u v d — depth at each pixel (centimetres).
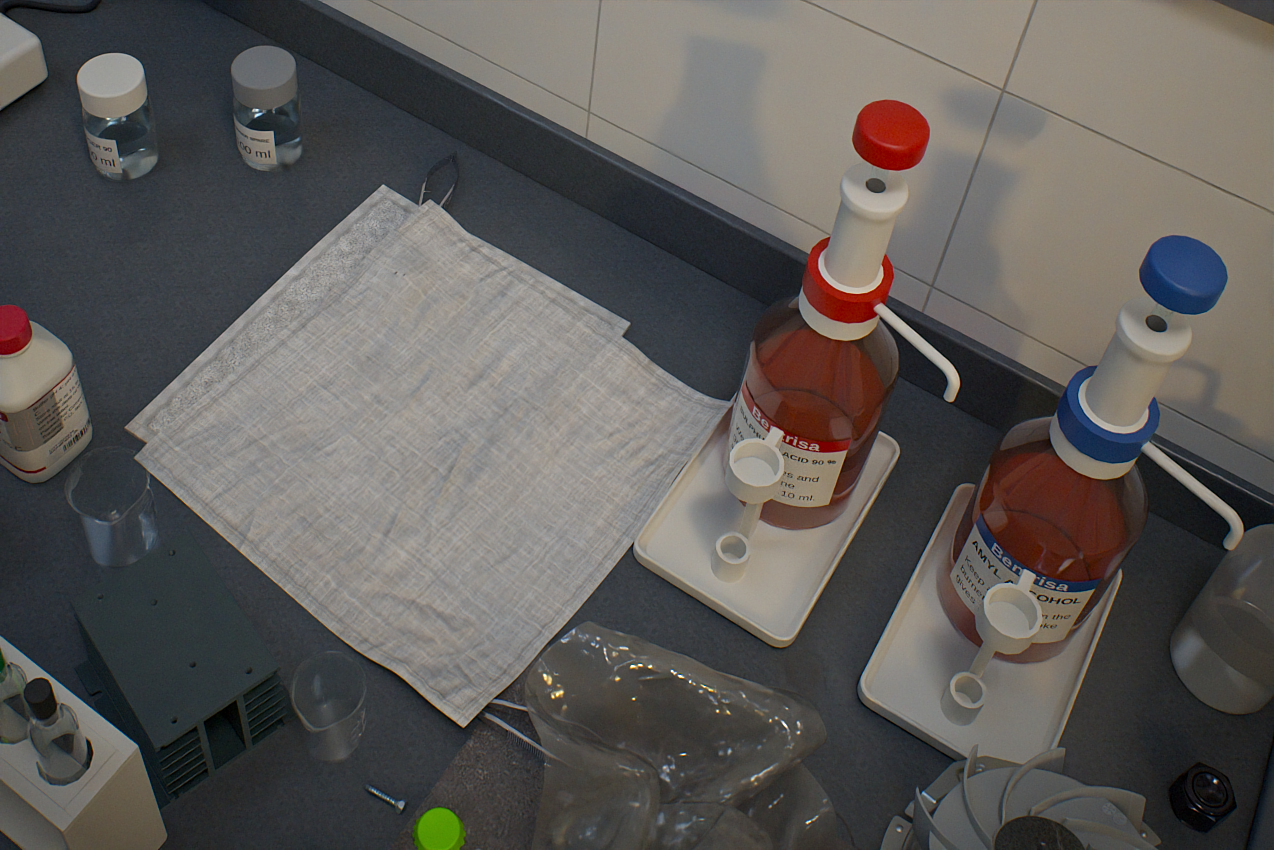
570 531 103.6
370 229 121.7
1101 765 94.4
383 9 127.4
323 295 116.5
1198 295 76.4
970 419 113.0
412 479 105.1
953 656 98.6
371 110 132.2
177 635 88.0
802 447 97.3
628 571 101.8
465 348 113.7
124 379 110.0
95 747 78.1
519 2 117.1
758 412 98.2
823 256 92.8
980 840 84.1
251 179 125.2
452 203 125.0
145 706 84.8
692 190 118.2
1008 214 101.2
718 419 109.2
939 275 108.1
